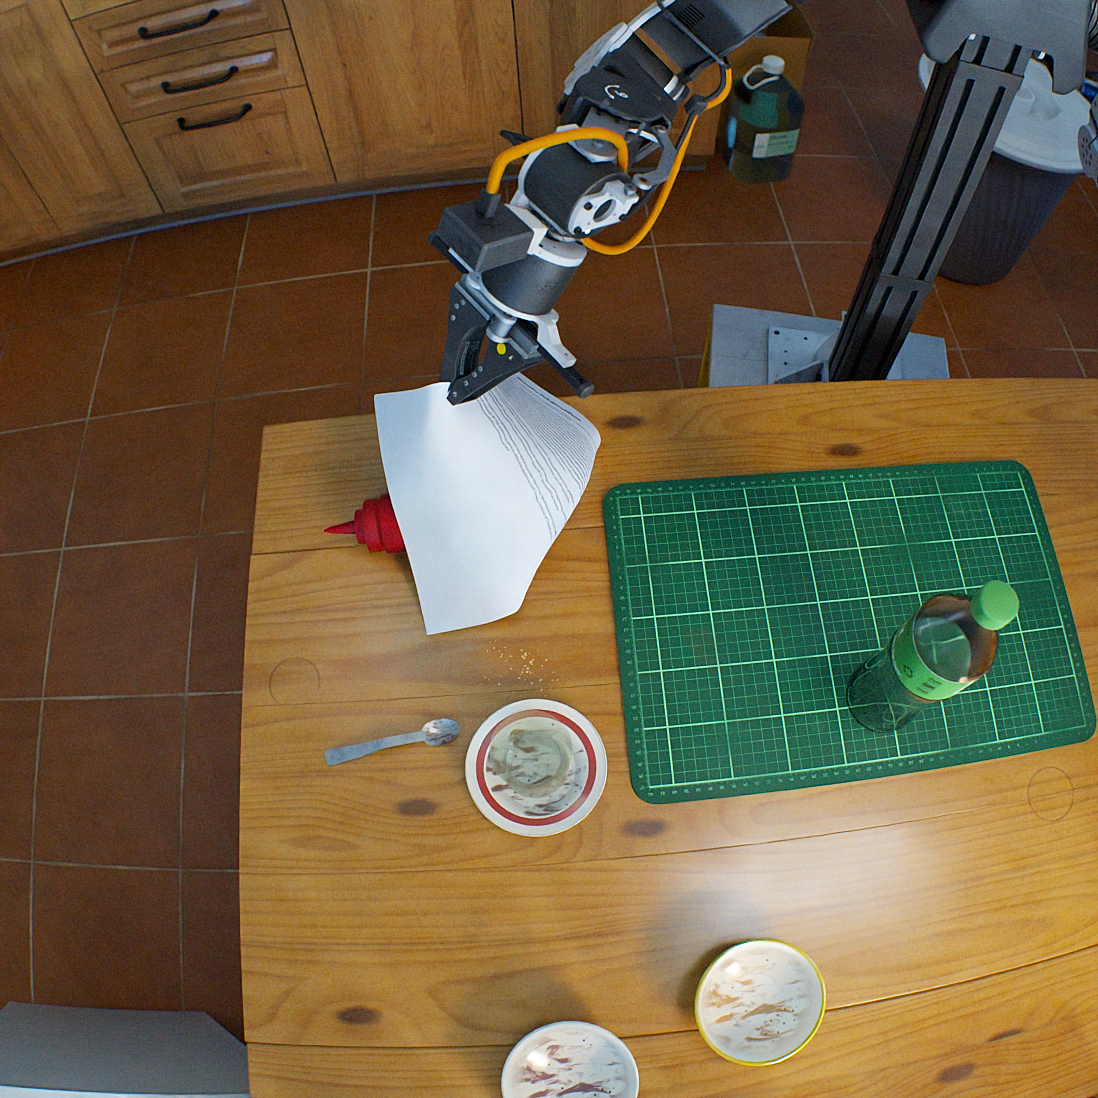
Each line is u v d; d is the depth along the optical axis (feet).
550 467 2.325
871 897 2.113
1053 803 2.171
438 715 2.382
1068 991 1.939
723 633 2.430
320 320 6.047
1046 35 1.649
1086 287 5.981
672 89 2.097
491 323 1.962
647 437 2.712
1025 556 2.477
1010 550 2.488
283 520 2.651
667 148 1.790
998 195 4.967
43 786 4.727
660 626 2.447
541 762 2.300
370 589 2.544
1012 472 2.599
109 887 4.472
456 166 6.151
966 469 2.610
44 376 6.030
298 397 5.775
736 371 3.851
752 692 2.356
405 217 6.440
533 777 2.284
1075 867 2.087
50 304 6.353
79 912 4.407
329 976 2.095
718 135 6.705
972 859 2.130
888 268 2.715
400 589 2.540
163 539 5.382
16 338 6.230
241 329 6.063
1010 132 4.480
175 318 6.159
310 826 2.266
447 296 6.073
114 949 4.319
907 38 7.446
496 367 1.994
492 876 2.196
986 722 2.275
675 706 2.351
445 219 1.617
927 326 5.822
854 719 2.307
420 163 6.089
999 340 5.761
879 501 2.576
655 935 2.112
